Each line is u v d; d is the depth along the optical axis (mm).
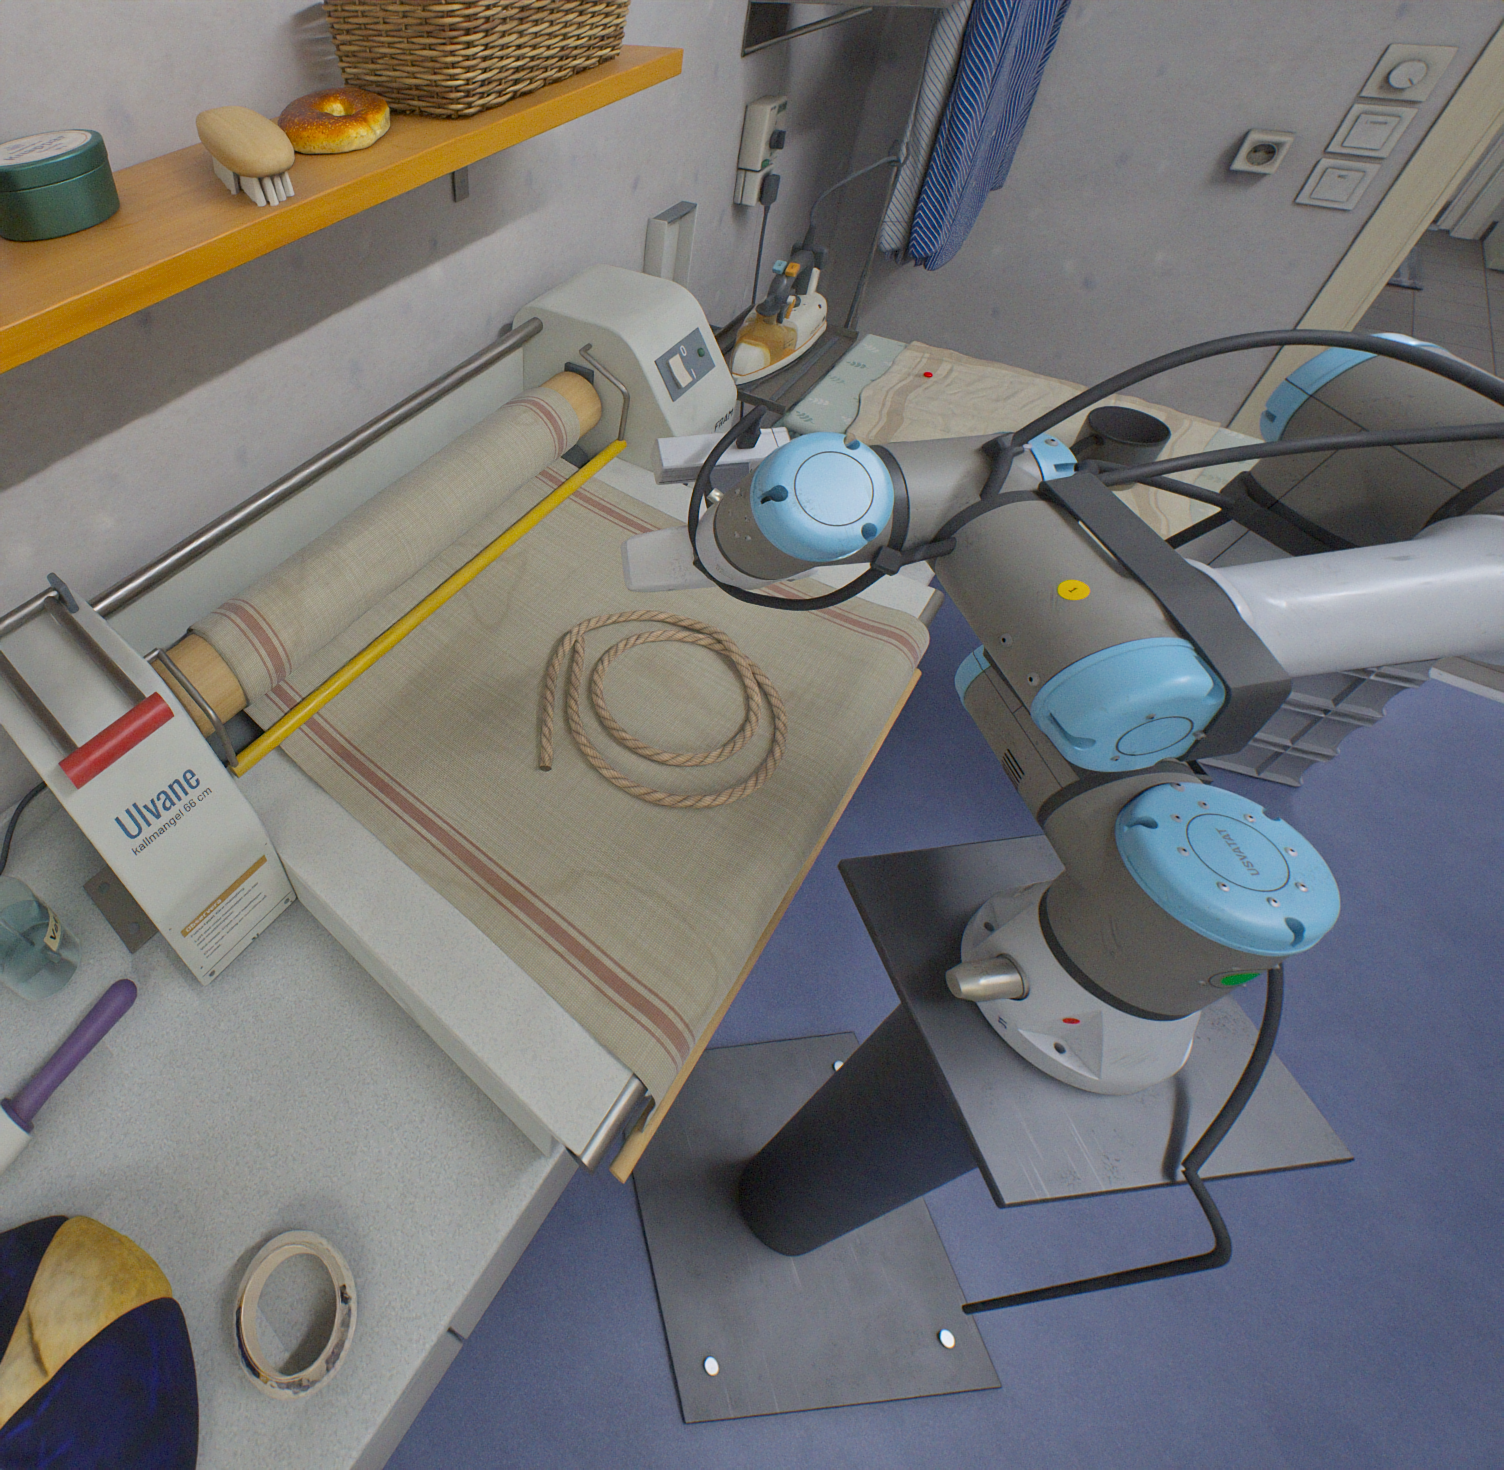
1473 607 290
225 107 623
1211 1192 1101
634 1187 1178
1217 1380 967
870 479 372
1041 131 1637
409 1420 909
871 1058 712
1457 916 1328
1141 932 421
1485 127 1232
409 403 932
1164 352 1687
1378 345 323
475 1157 605
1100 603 311
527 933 630
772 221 1710
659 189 1306
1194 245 1561
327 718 802
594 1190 1182
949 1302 1040
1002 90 1409
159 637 834
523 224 1080
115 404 743
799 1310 1051
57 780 583
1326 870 391
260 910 720
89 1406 458
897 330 2062
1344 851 1430
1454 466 332
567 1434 995
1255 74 1380
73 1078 672
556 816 705
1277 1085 483
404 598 907
